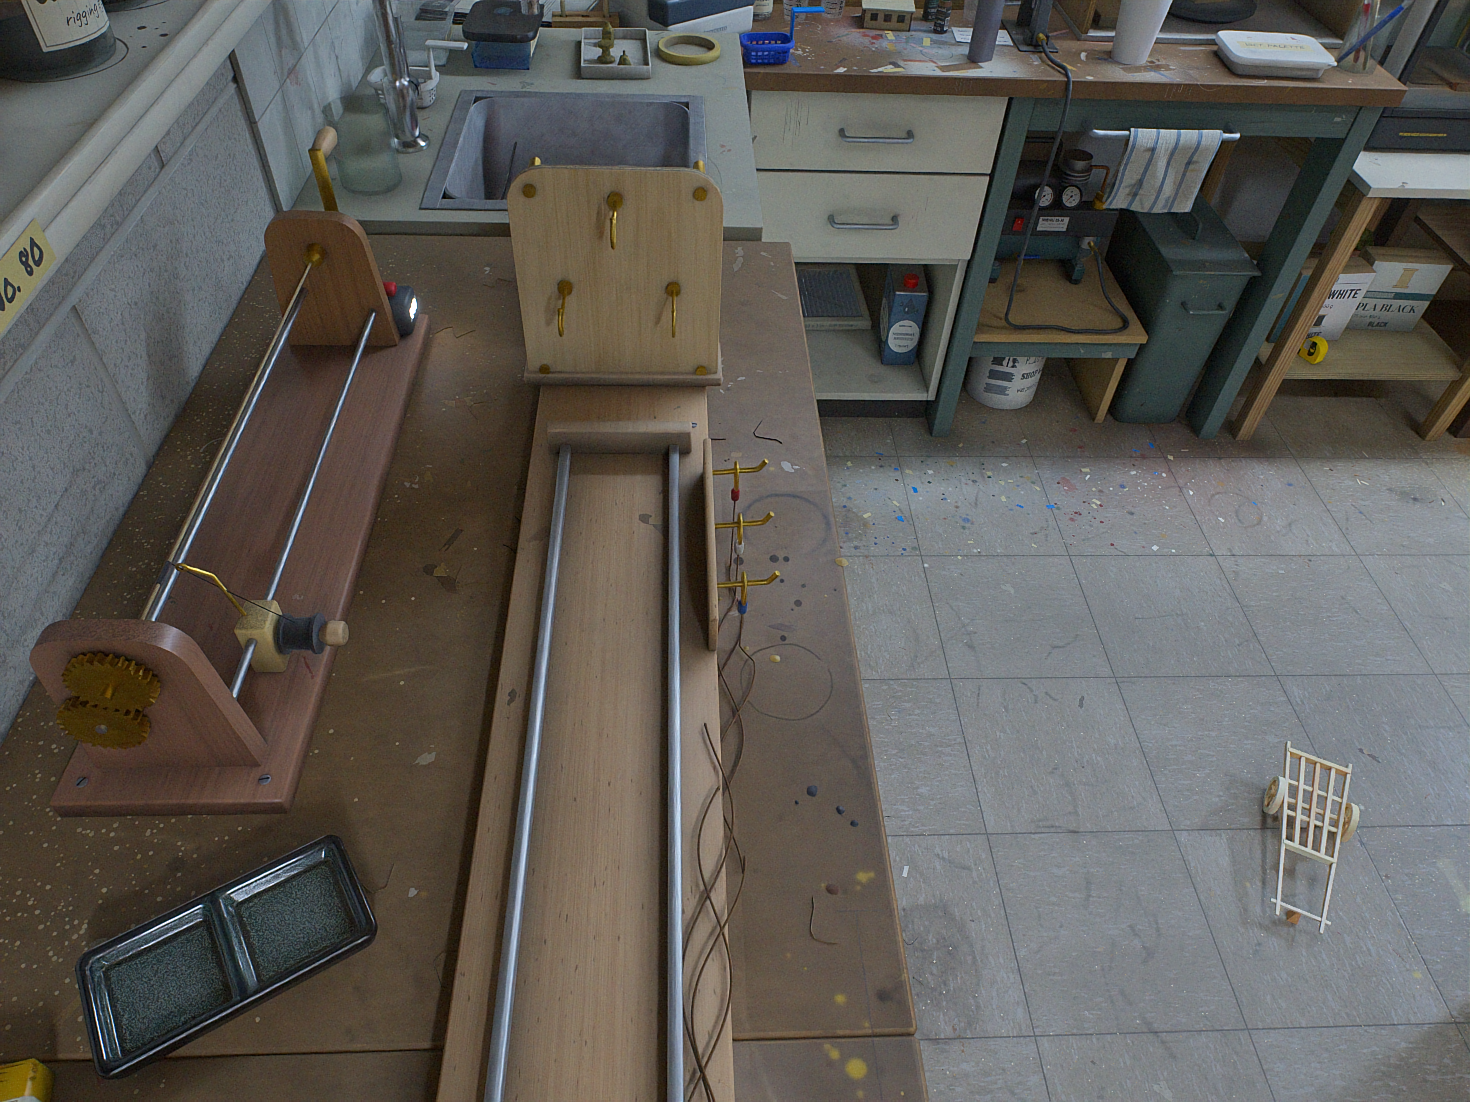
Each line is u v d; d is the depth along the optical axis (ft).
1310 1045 4.530
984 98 5.596
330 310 2.972
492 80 4.625
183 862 1.964
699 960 1.803
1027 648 6.057
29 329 2.254
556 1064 1.674
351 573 2.431
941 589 6.361
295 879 1.909
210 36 1.985
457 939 1.883
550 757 2.079
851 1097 1.724
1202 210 7.205
